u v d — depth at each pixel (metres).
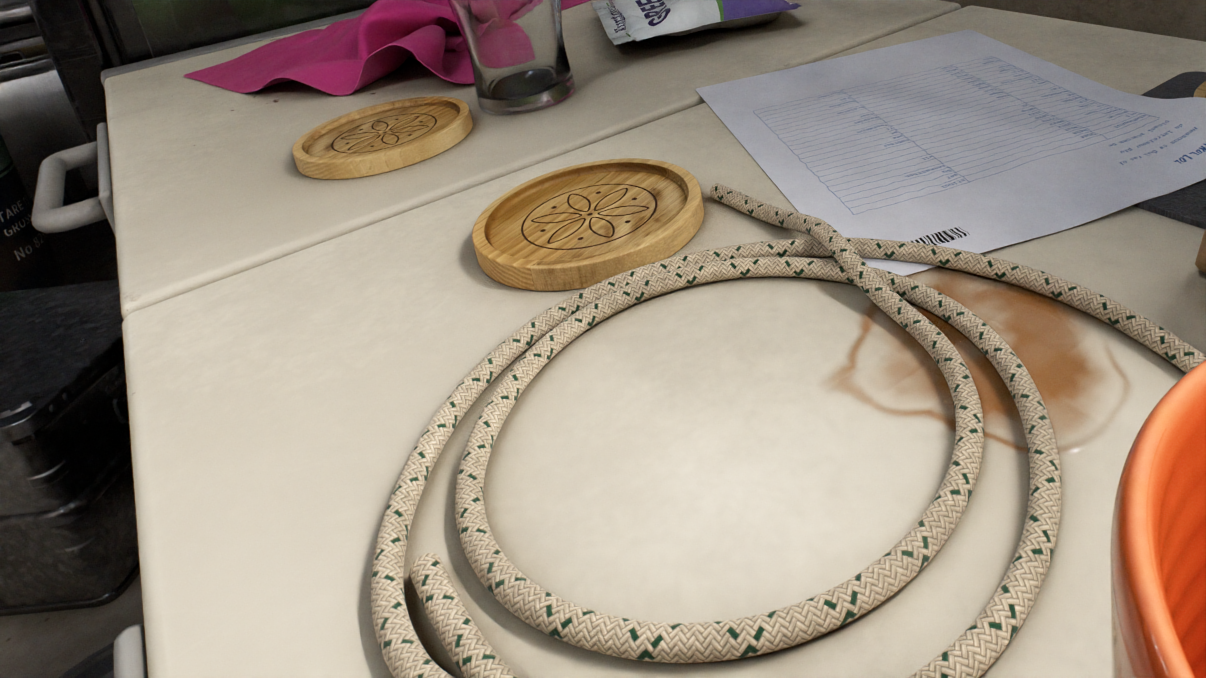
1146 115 0.448
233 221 0.478
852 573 0.222
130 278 0.428
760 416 0.281
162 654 0.224
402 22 0.741
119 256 0.457
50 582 1.304
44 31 0.845
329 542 0.253
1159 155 0.408
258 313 0.381
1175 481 0.092
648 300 0.353
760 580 0.223
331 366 0.336
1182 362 0.273
